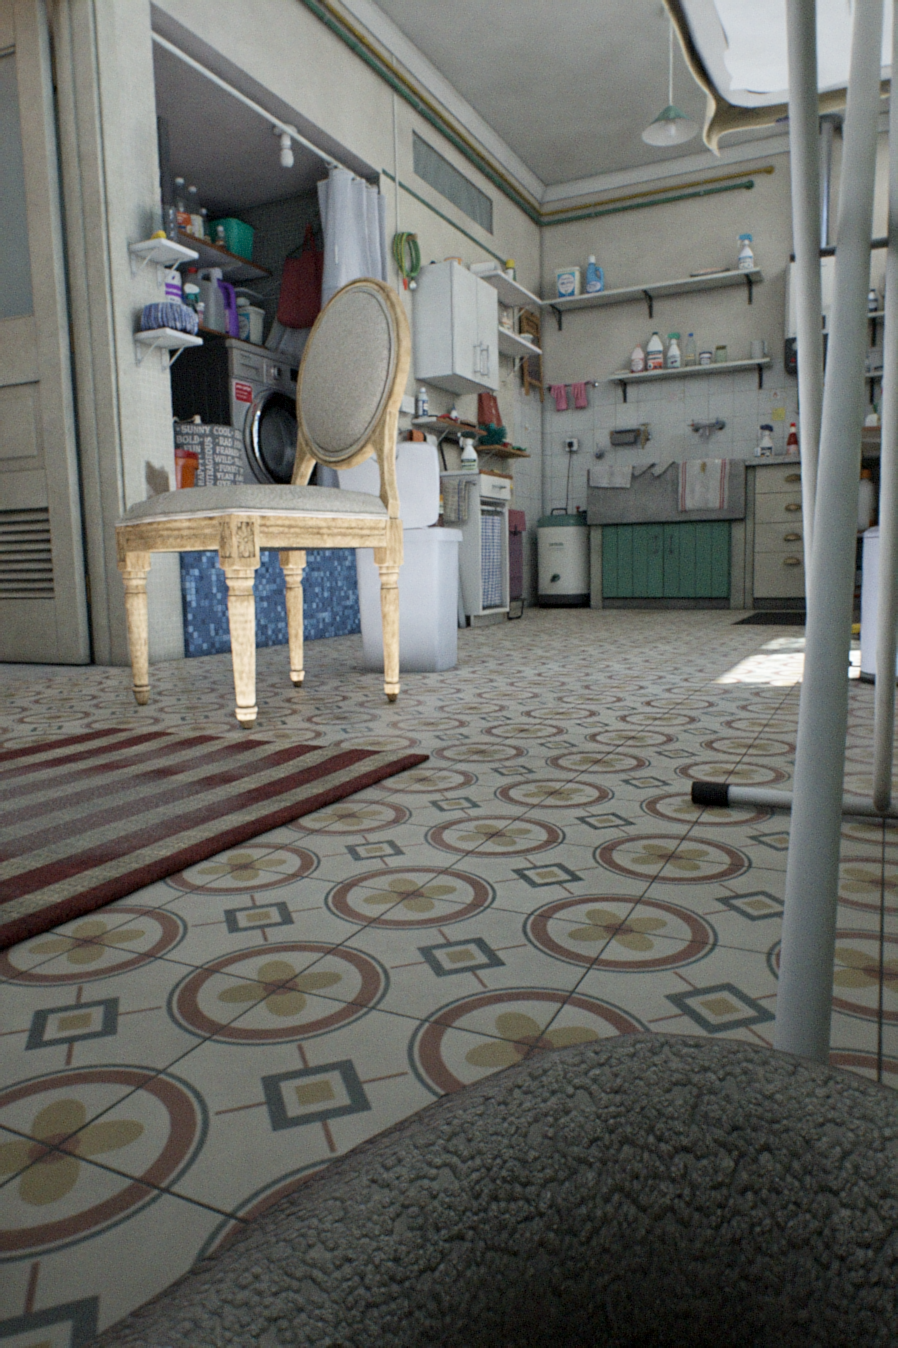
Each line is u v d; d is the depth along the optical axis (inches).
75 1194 17.44
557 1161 12.24
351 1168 13.00
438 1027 23.43
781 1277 11.47
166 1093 20.74
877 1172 11.34
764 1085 12.48
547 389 239.18
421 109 174.10
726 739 59.81
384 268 163.65
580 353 236.07
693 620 175.27
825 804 18.38
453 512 165.37
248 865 36.50
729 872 34.52
